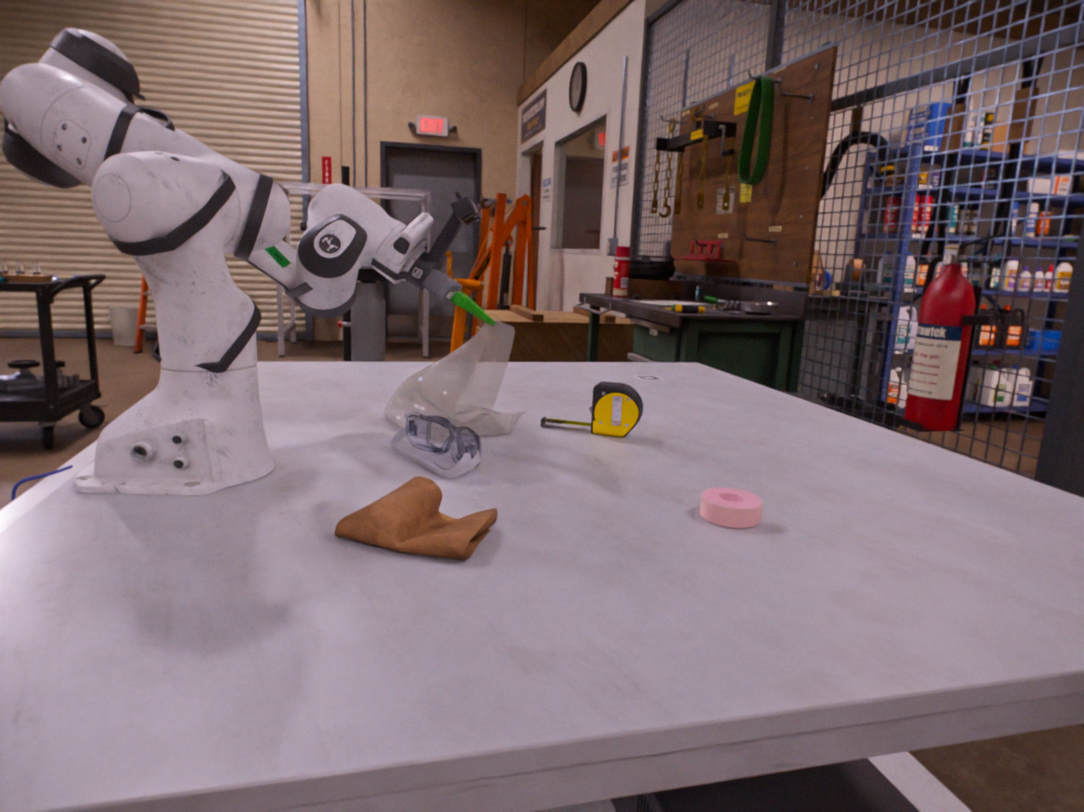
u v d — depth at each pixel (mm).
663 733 445
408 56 7305
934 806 1066
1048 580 681
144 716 435
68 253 6892
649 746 445
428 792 424
